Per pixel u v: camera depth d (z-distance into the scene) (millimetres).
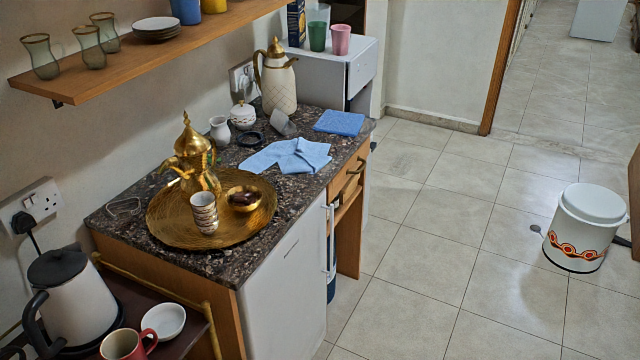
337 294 2156
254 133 1625
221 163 1484
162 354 1055
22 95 1049
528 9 4521
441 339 1953
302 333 1641
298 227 1353
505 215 2611
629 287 2176
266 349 1380
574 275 2240
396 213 2633
